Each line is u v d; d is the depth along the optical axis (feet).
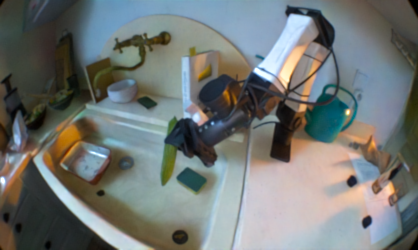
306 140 1.605
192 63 1.294
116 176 1.645
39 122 1.452
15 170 0.730
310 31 0.700
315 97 1.692
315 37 0.739
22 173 0.903
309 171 1.231
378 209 0.622
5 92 0.875
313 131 1.593
